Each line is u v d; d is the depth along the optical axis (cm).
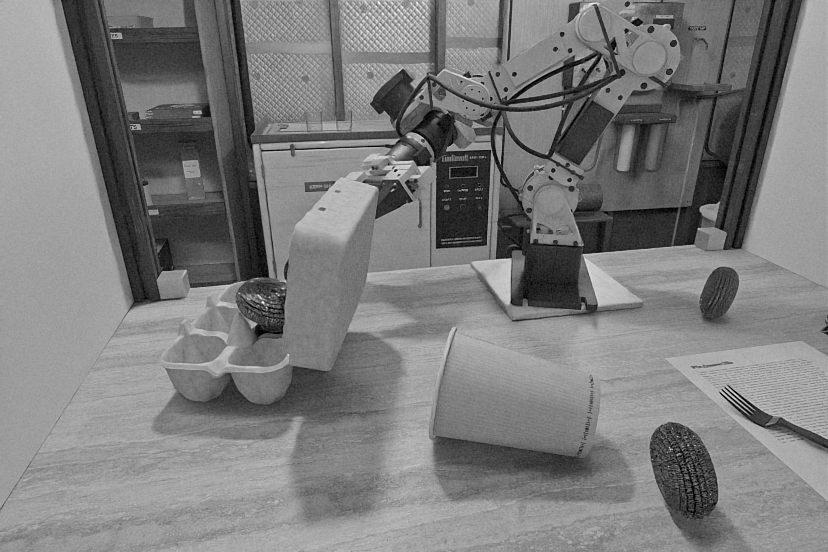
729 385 62.0
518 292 81.4
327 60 250.2
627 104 275.7
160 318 79.0
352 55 251.2
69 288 62.8
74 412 58.6
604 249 309.5
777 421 54.6
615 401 59.6
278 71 248.5
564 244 81.3
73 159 66.7
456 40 256.1
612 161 287.0
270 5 237.3
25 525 44.6
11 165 52.7
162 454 52.5
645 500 46.6
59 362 58.9
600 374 64.5
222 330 68.3
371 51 251.9
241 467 50.8
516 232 302.5
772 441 53.2
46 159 59.8
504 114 74.1
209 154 252.5
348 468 50.6
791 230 91.9
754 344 70.5
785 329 74.0
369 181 80.9
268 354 61.7
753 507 45.6
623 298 81.4
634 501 46.5
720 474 49.2
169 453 52.6
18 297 52.0
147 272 82.4
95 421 57.2
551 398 47.9
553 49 71.1
